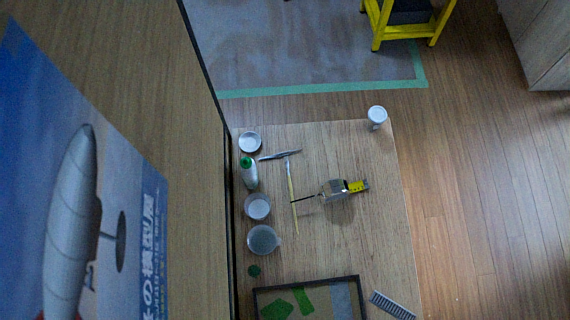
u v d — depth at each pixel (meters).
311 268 0.900
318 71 1.977
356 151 1.012
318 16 2.113
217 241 0.738
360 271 0.900
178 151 0.510
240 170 0.984
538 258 1.649
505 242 1.676
